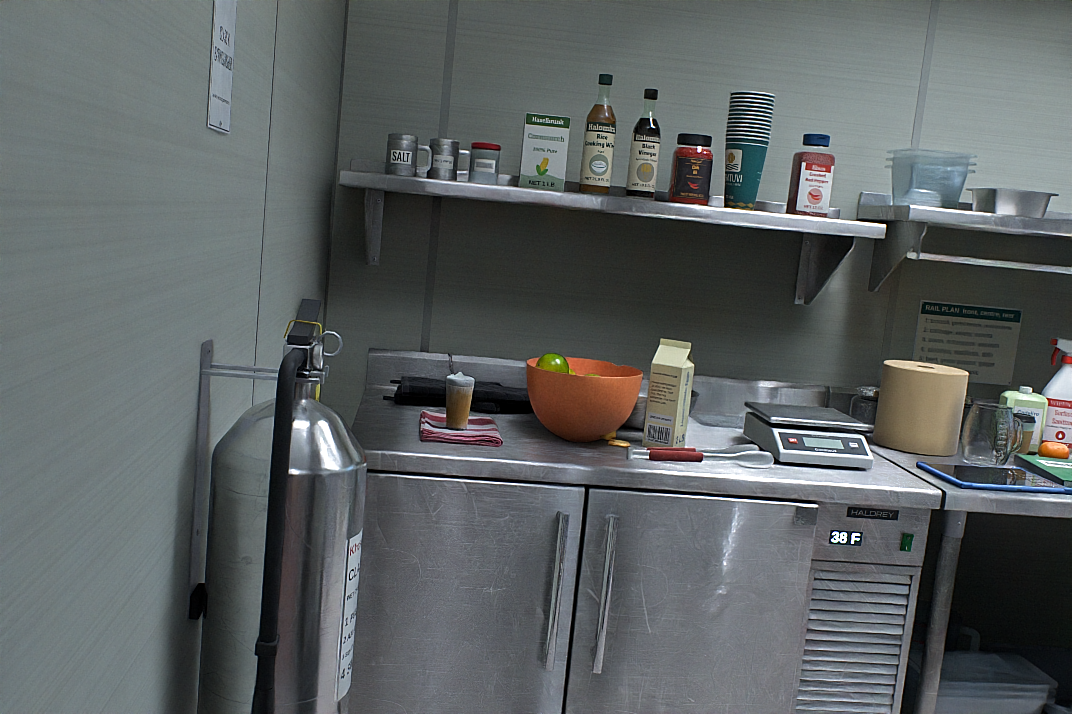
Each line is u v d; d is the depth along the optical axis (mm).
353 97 2551
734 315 2720
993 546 2882
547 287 2663
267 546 1131
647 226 2665
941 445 2457
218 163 1192
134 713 1014
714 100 2637
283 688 1180
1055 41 2699
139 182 878
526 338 2676
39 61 638
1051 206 2761
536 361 2295
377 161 2568
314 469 1156
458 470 2001
